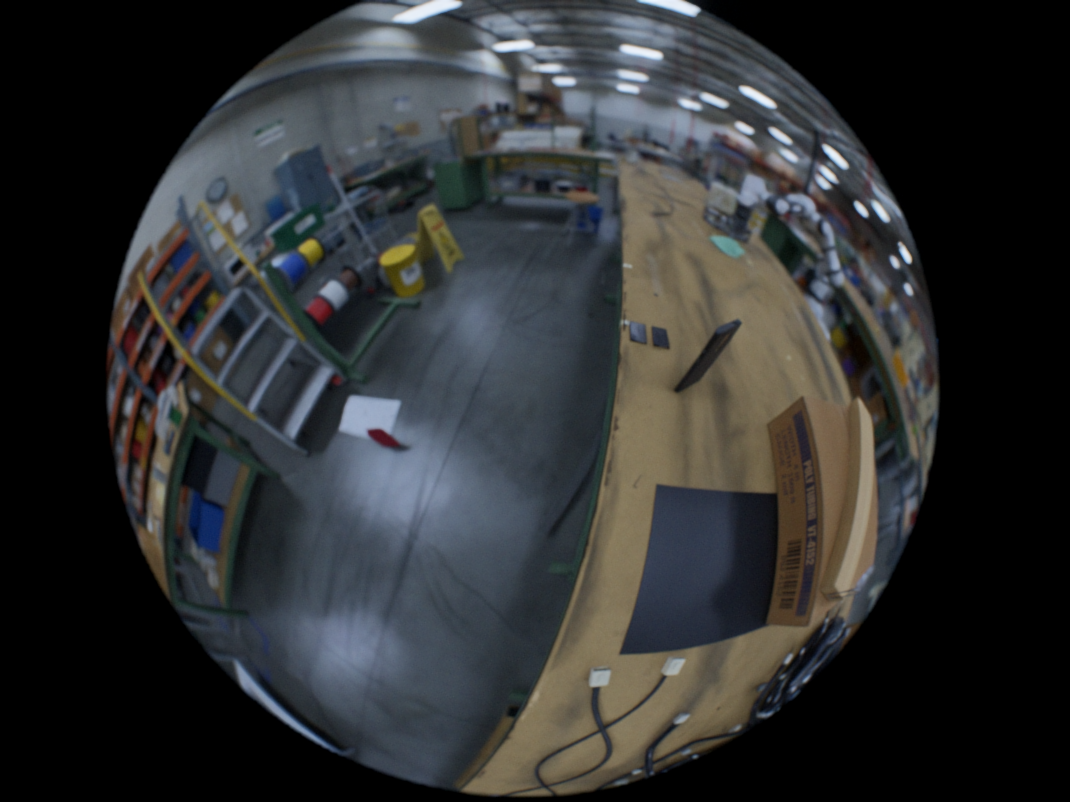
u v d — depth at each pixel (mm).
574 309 1826
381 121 2627
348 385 1542
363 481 1186
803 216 515
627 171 1603
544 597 878
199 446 604
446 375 1548
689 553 270
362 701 363
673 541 285
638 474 349
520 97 1764
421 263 2198
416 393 1485
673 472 344
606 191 3679
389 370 1592
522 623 807
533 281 2033
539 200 3273
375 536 1024
